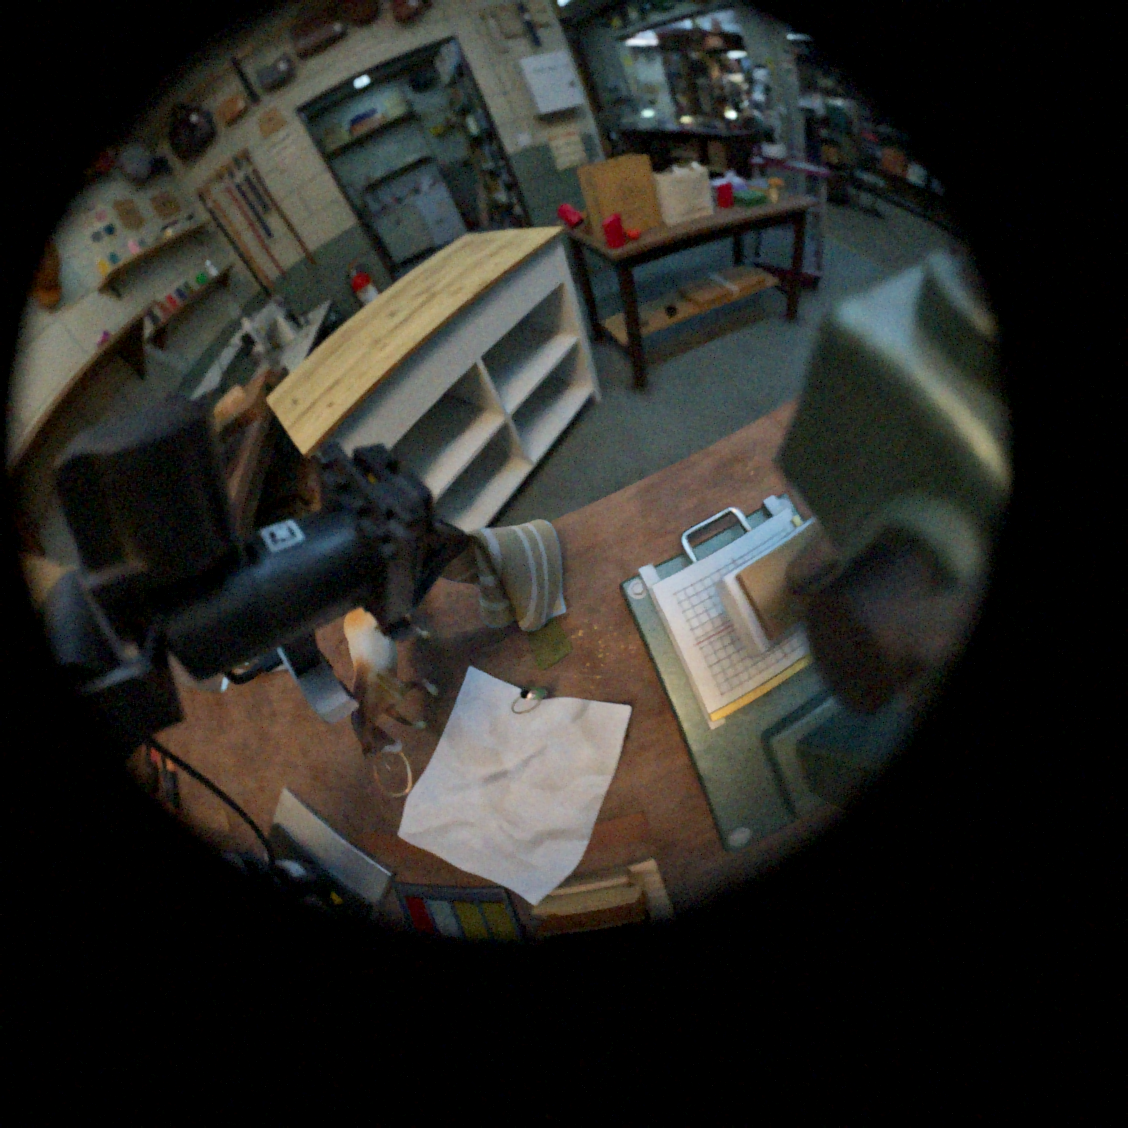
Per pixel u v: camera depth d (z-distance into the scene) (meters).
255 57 0.823
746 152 2.154
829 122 1.740
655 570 0.333
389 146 3.777
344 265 2.127
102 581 0.058
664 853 0.160
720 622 0.264
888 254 1.644
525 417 1.679
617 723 0.259
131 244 0.839
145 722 0.056
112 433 0.068
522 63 1.308
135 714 0.053
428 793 0.253
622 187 1.063
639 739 0.258
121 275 0.845
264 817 0.246
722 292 1.617
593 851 0.185
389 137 3.680
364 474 0.168
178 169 1.154
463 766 0.284
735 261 1.859
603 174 1.014
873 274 1.583
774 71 1.235
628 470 1.457
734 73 3.174
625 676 0.306
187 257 1.341
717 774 0.188
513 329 1.633
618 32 2.274
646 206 1.136
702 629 0.268
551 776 0.240
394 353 0.874
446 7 0.987
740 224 1.169
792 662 0.211
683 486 0.418
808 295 1.697
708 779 0.188
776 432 0.407
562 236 2.380
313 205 1.761
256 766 0.313
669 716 0.262
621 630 0.340
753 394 1.443
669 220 1.170
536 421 1.639
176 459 0.079
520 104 1.612
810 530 0.194
